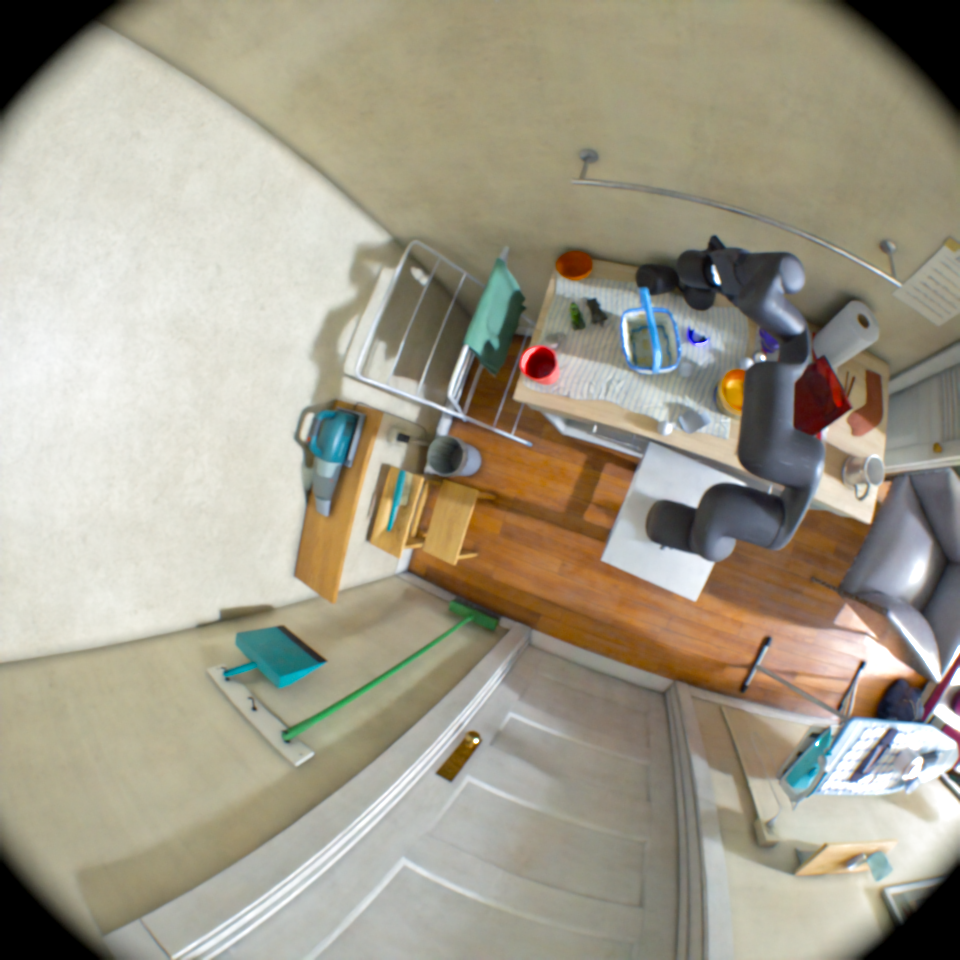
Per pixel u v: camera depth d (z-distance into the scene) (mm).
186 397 745
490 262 1251
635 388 954
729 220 559
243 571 1098
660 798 815
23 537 346
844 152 187
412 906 375
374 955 223
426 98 458
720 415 858
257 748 614
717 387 833
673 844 594
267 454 1080
